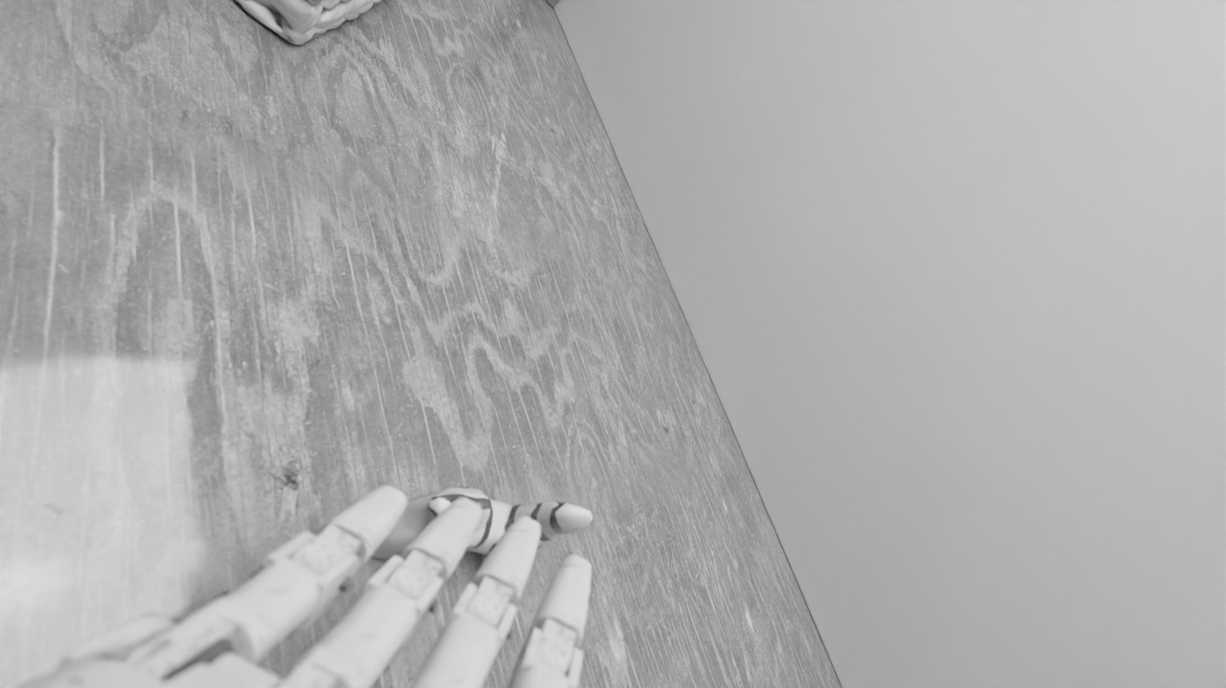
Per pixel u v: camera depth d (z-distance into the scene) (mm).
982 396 439
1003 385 431
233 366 210
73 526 155
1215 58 366
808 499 524
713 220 610
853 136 517
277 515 198
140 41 245
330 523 120
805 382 532
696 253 622
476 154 431
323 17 323
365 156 327
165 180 223
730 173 600
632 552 349
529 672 109
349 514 124
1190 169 371
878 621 478
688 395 533
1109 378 391
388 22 420
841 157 523
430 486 254
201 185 235
